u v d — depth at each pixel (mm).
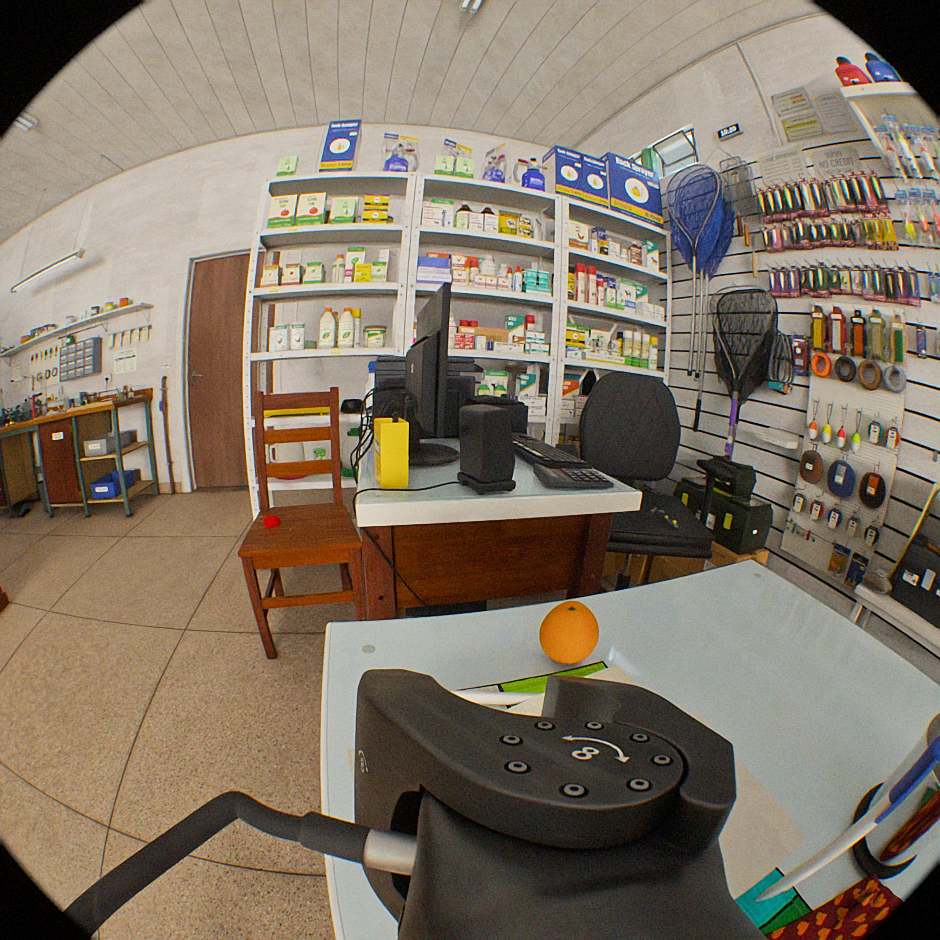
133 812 429
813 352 1134
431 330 819
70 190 1232
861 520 971
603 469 1575
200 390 2762
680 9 514
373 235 1645
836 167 638
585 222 1960
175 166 1833
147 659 1015
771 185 1045
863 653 246
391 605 808
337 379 2998
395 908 61
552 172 1643
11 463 1700
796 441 1307
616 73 1396
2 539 1331
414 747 69
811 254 1001
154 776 582
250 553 1080
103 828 312
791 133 762
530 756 65
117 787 471
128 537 1907
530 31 1082
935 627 470
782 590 400
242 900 349
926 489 667
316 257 2629
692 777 51
